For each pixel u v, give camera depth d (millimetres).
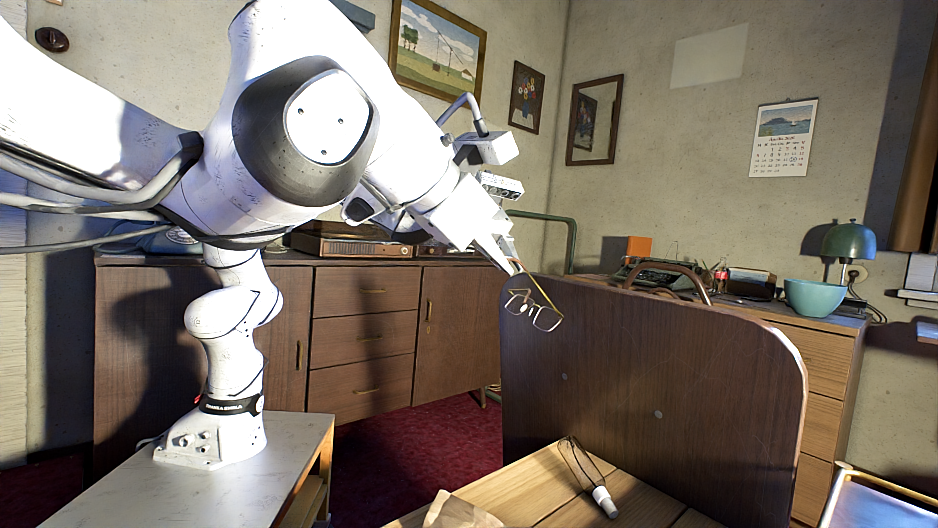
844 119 1811
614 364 731
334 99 274
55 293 1336
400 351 1715
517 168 2744
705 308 602
